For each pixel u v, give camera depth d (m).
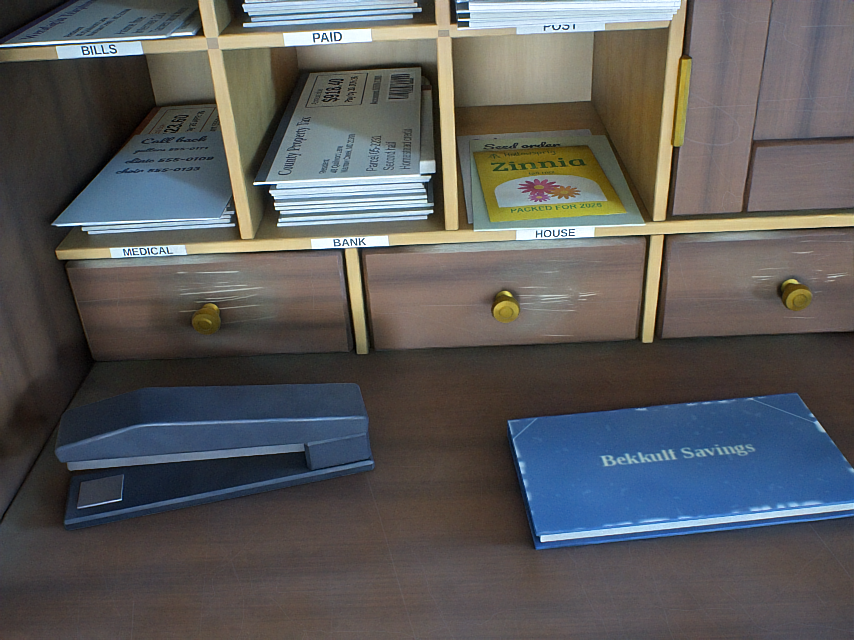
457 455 0.464
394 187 0.512
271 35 0.446
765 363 0.521
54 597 0.393
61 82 0.529
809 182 0.489
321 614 0.377
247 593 0.390
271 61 0.579
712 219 0.501
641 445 0.446
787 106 0.472
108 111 0.602
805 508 0.409
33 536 0.427
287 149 0.517
